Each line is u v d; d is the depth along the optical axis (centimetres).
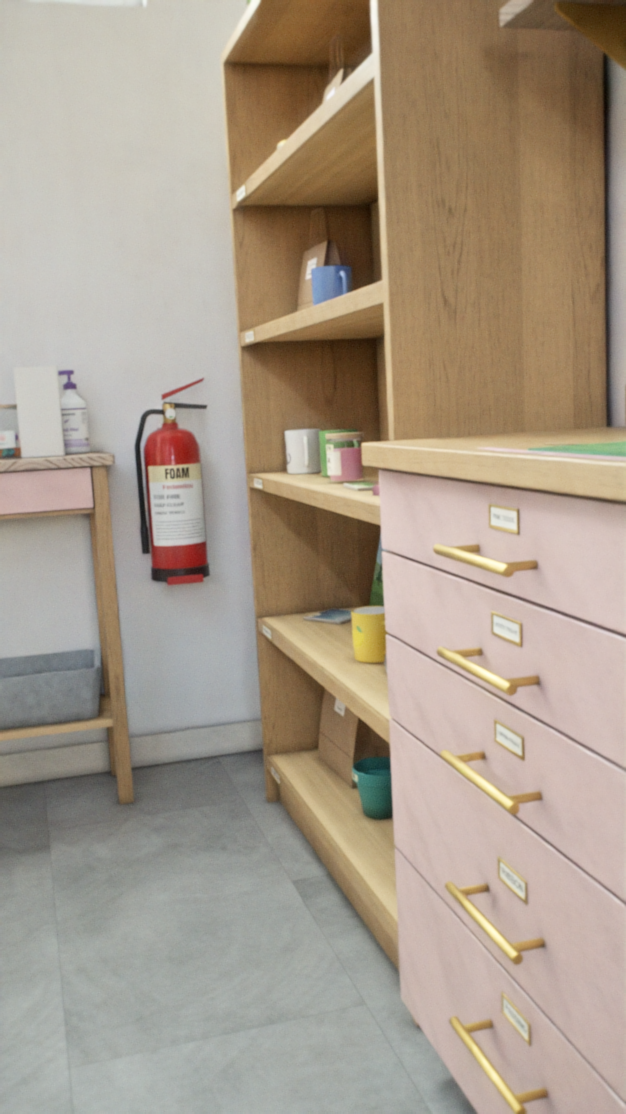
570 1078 101.5
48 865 224.1
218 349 274.9
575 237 149.5
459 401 147.9
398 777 142.9
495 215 145.7
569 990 100.1
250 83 229.2
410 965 145.2
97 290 264.5
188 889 209.5
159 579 264.3
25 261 258.8
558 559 94.5
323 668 196.0
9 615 269.0
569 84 146.2
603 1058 94.9
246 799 255.7
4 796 266.2
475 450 106.9
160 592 279.2
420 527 126.5
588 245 150.3
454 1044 131.4
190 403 274.8
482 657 112.5
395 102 139.7
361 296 154.2
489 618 109.8
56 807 256.9
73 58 255.8
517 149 145.4
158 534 262.5
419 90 140.4
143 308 268.2
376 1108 142.0
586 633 90.9
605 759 90.4
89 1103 146.1
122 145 261.6
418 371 145.6
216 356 275.0
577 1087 100.3
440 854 130.1
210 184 268.8
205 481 278.6
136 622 278.4
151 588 278.3
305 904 200.7
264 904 201.6
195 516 263.0
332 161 193.8
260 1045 157.3
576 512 90.7
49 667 269.6
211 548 281.4
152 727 283.4
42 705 250.2
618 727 87.3
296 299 238.3
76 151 258.8
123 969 180.8
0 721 248.5
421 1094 144.4
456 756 113.3
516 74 143.9
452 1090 144.9
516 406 150.5
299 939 187.8
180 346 272.1
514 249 147.2
